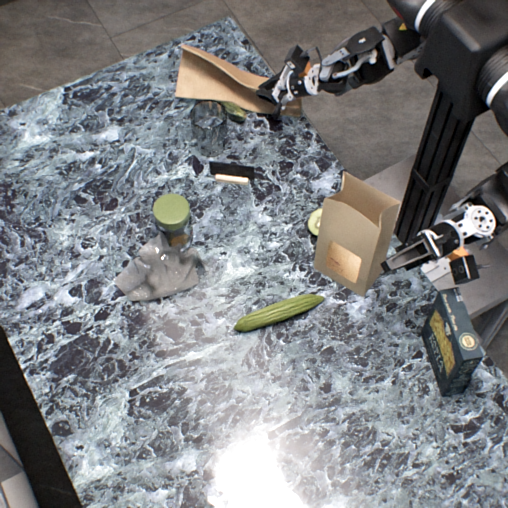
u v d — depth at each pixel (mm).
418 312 1630
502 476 1476
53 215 1750
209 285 1665
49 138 1849
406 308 1635
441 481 1471
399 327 1615
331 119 2799
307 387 1557
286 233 1722
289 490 1465
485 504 1453
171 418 1531
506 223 1428
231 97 1870
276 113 1711
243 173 1764
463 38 1318
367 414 1530
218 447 1503
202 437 1513
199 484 1472
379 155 2724
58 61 2935
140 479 1478
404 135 2762
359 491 1464
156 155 1824
